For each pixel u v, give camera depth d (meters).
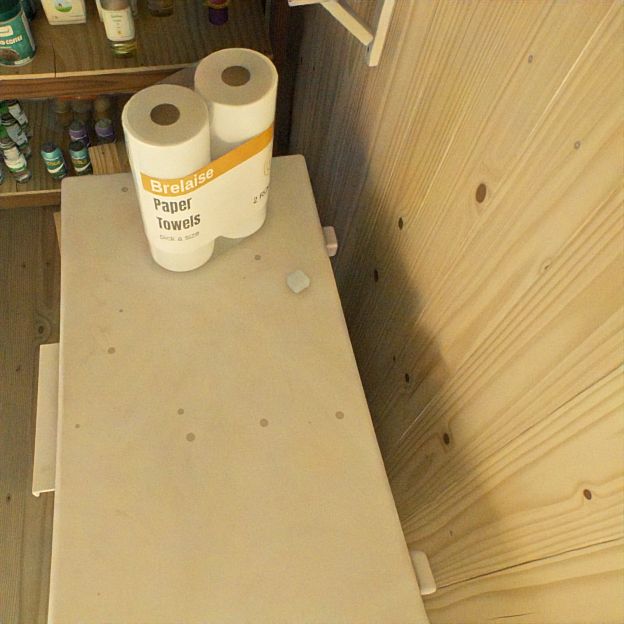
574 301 0.624
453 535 1.001
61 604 0.744
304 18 1.651
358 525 0.783
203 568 0.760
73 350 0.918
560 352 0.655
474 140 0.788
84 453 0.836
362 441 0.839
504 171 0.725
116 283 0.979
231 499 0.801
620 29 0.544
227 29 1.756
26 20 1.643
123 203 1.065
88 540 0.779
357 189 1.301
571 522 0.680
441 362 0.955
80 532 0.784
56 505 0.804
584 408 0.630
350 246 1.399
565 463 0.673
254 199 0.943
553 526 0.714
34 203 2.101
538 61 0.652
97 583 0.754
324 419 0.855
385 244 1.155
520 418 0.748
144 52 1.713
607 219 0.570
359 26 1.047
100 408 0.869
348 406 0.865
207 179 0.827
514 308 0.731
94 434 0.850
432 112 0.903
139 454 0.834
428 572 0.780
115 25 1.613
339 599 0.741
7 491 1.662
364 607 0.737
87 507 0.800
